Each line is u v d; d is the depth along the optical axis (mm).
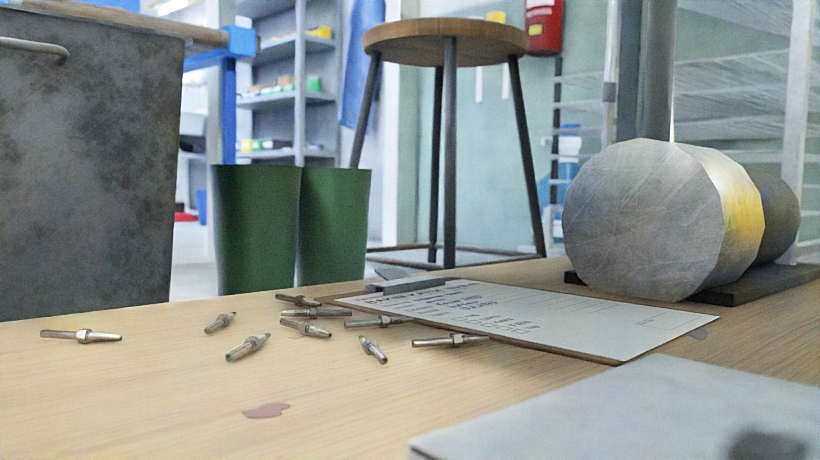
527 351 459
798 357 458
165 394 352
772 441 218
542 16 2587
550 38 2591
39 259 641
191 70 2570
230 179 804
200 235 3792
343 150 3824
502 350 460
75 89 643
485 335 475
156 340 468
